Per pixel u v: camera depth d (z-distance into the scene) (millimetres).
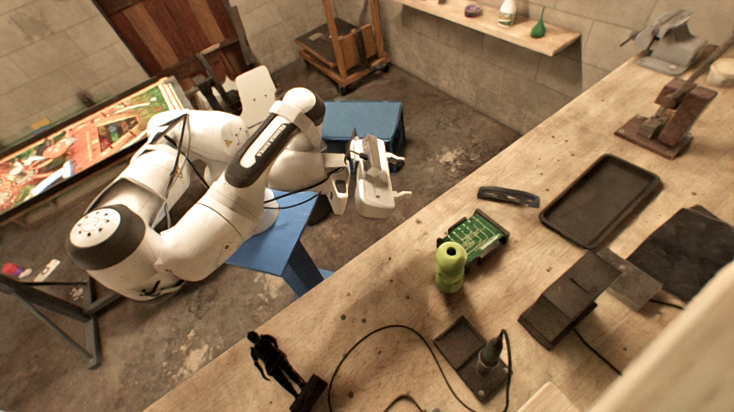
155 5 2827
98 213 492
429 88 2752
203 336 1807
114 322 1976
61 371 1850
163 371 1732
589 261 593
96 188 2761
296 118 617
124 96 1625
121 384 1735
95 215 489
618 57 1495
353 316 798
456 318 748
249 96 2286
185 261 522
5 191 1335
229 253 577
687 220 759
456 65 2394
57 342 1971
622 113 1015
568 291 569
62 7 2305
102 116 1562
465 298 771
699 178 835
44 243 2535
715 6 1157
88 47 2508
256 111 2383
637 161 901
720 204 785
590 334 676
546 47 1539
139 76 2802
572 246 795
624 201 835
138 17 2811
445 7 2003
